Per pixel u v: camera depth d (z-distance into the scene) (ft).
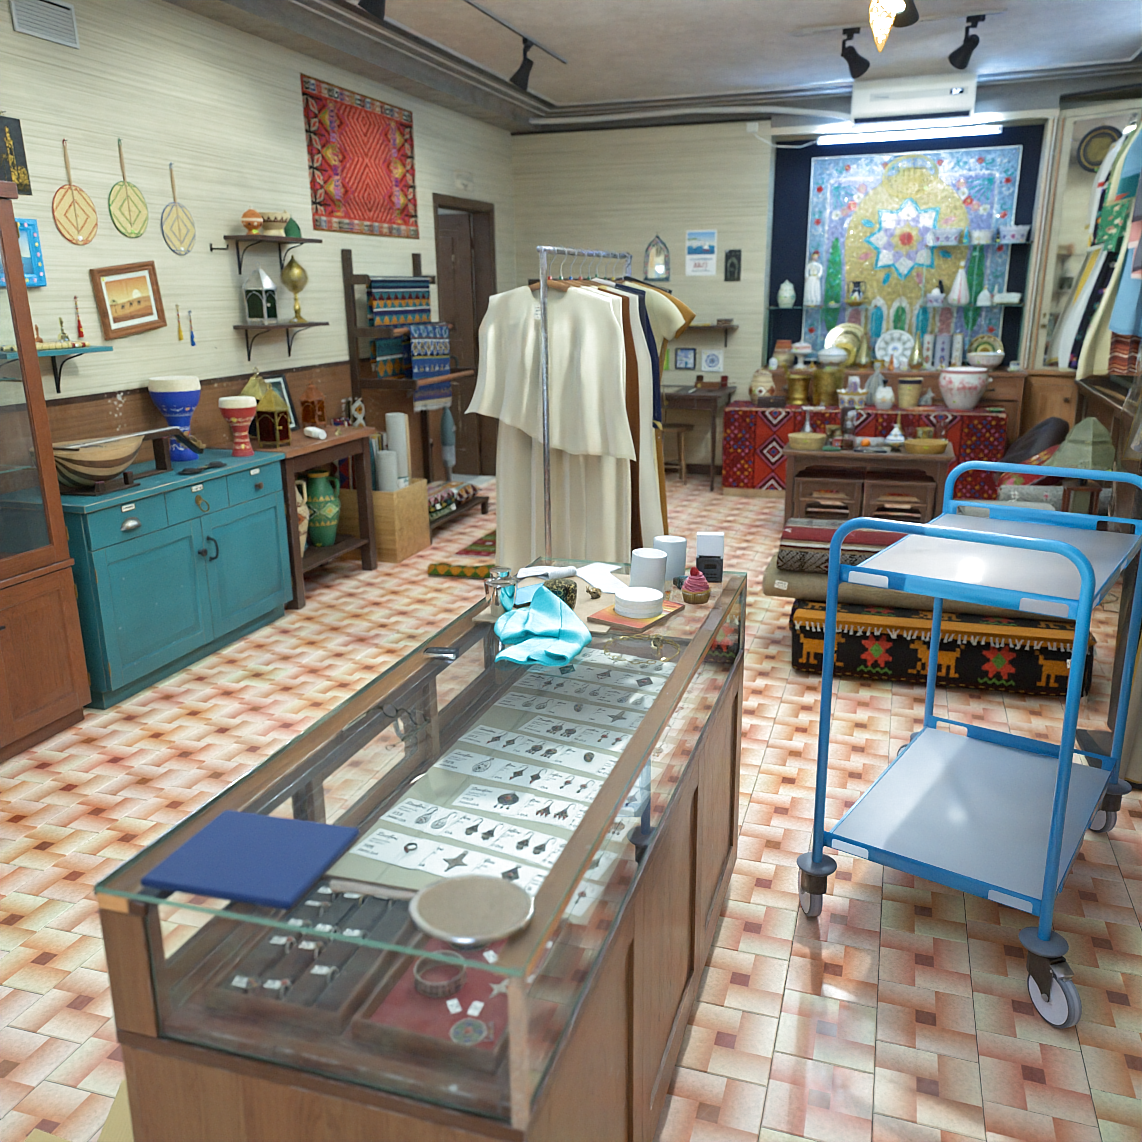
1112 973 7.716
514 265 27.719
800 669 13.432
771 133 24.869
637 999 5.268
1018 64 22.228
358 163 19.682
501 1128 3.642
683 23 18.082
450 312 26.838
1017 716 12.170
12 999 7.572
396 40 18.601
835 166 25.482
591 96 24.890
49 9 12.694
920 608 13.227
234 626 14.684
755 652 14.328
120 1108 5.792
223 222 16.044
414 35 18.573
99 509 11.999
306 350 18.461
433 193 22.753
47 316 12.957
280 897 3.799
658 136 25.744
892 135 23.970
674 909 6.248
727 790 8.125
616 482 12.549
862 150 25.270
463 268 26.354
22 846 9.604
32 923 8.452
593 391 11.857
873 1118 6.406
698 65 21.546
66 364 13.290
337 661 14.160
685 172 25.766
